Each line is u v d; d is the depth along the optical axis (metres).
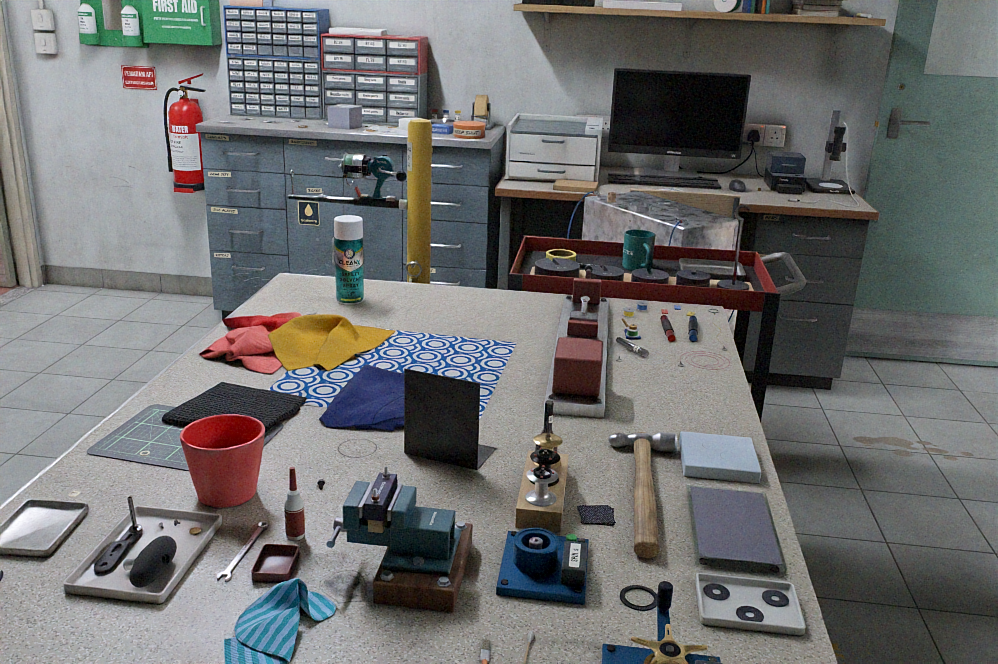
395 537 1.059
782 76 3.722
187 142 3.981
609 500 1.268
